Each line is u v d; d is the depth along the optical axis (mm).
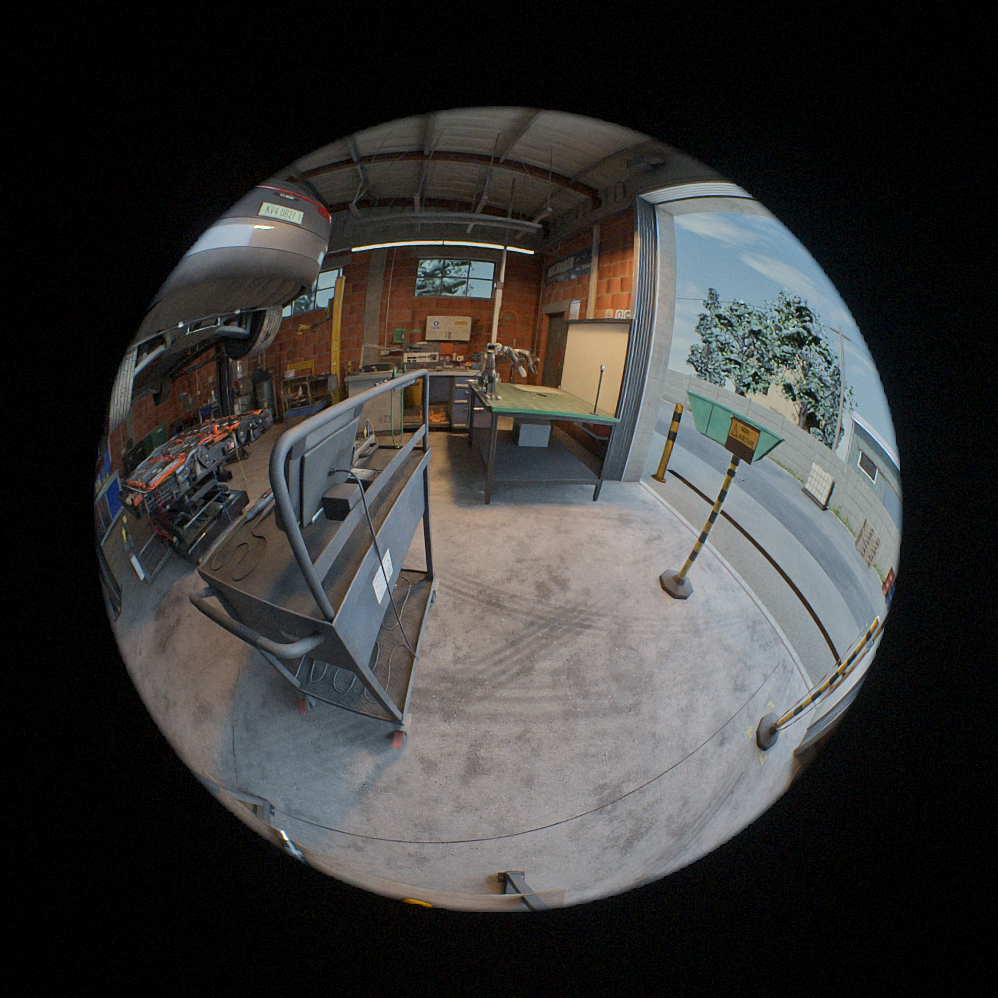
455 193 2548
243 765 336
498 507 2363
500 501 2445
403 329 4552
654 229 1393
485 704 1025
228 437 1158
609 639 1351
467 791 653
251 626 519
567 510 2422
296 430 285
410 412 4745
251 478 2422
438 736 865
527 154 1106
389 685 881
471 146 932
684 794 475
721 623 1378
